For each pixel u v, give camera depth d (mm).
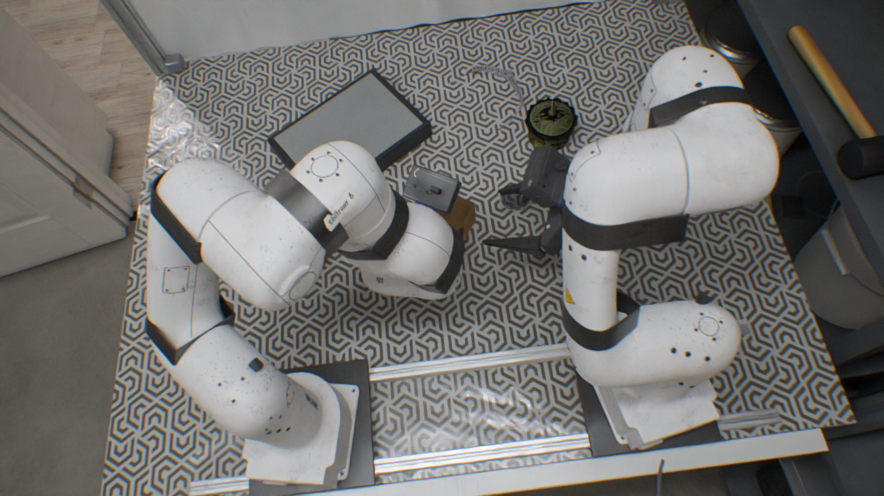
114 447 869
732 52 1287
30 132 1620
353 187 482
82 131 2047
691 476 1581
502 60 1135
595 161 471
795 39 966
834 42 979
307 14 1136
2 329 1935
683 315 578
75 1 2617
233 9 1103
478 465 819
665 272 921
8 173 1613
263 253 458
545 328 897
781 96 1214
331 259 977
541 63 1124
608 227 476
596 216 475
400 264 593
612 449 789
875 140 832
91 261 2022
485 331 902
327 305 941
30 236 1874
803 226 1286
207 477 840
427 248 587
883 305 1034
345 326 923
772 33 998
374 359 897
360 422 831
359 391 851
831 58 965
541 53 1135
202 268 581
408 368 867
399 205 567
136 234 1028
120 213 2030
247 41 1176
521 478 810
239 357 602
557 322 899
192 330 610
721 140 462
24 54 1802
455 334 904
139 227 1034
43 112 1852
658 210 473
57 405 1807
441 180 758
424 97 1110
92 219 1898
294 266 466
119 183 2157
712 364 574
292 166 1015
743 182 463
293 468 740
